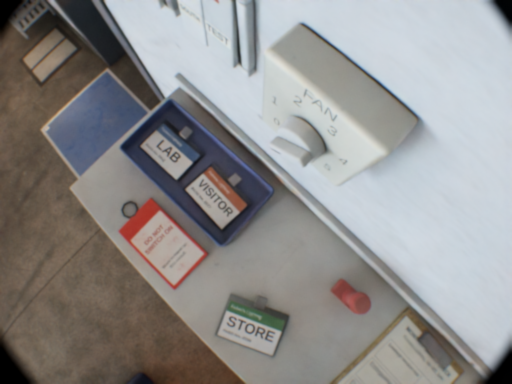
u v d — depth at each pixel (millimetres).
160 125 436
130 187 419
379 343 368
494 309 205
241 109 334
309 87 131
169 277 390
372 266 385
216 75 307
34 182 1486
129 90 1596
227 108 378
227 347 372
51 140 1536
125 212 411
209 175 413
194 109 445
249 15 160
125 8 367
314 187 351
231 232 402
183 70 399
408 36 99
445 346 369
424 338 358
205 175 413
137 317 1342
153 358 1301
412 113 130
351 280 391
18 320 1324
